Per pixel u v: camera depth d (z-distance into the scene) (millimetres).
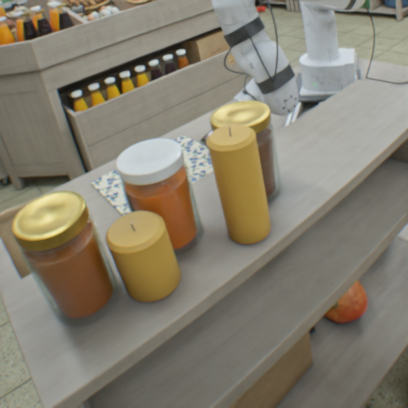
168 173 410
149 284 367
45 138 2088
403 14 4116
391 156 762
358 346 882
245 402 695
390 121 632
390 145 573
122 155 442
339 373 826
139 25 2280
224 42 2736
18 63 1943
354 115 672
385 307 970
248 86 909
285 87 841
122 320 357
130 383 416
